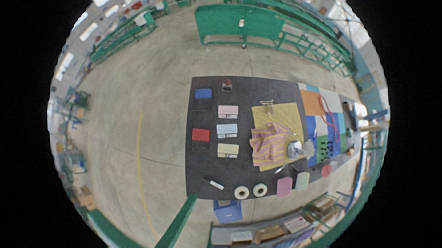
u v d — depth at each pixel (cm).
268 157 45.6
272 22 98.3
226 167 47.6
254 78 58.9
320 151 44.7
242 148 49.6
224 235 79.7
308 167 43.3
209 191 44.5
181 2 219.5
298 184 38.8
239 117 53.5
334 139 45.0
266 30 117.7
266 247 38.7
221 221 67.7
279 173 44.7
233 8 108.8
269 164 46.2
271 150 44.3
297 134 48.9
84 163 103.3
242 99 55.8
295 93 55.6
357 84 139.8
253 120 52.7
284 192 36.9
